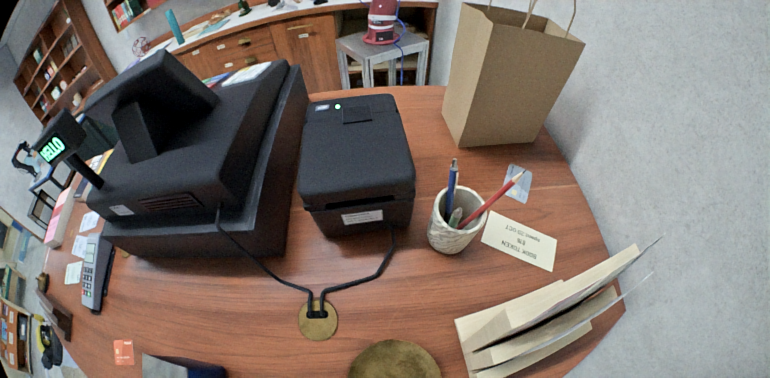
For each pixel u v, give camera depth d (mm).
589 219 398
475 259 359
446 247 335
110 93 155
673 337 185
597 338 279
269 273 310
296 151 451
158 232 249
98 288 249
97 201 197
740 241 92
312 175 270
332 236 367
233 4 1295
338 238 374
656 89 222
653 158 258
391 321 311
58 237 274
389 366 274
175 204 237
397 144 297
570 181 446
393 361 278
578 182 464
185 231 254
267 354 274
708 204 154
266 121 351
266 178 310
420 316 315
